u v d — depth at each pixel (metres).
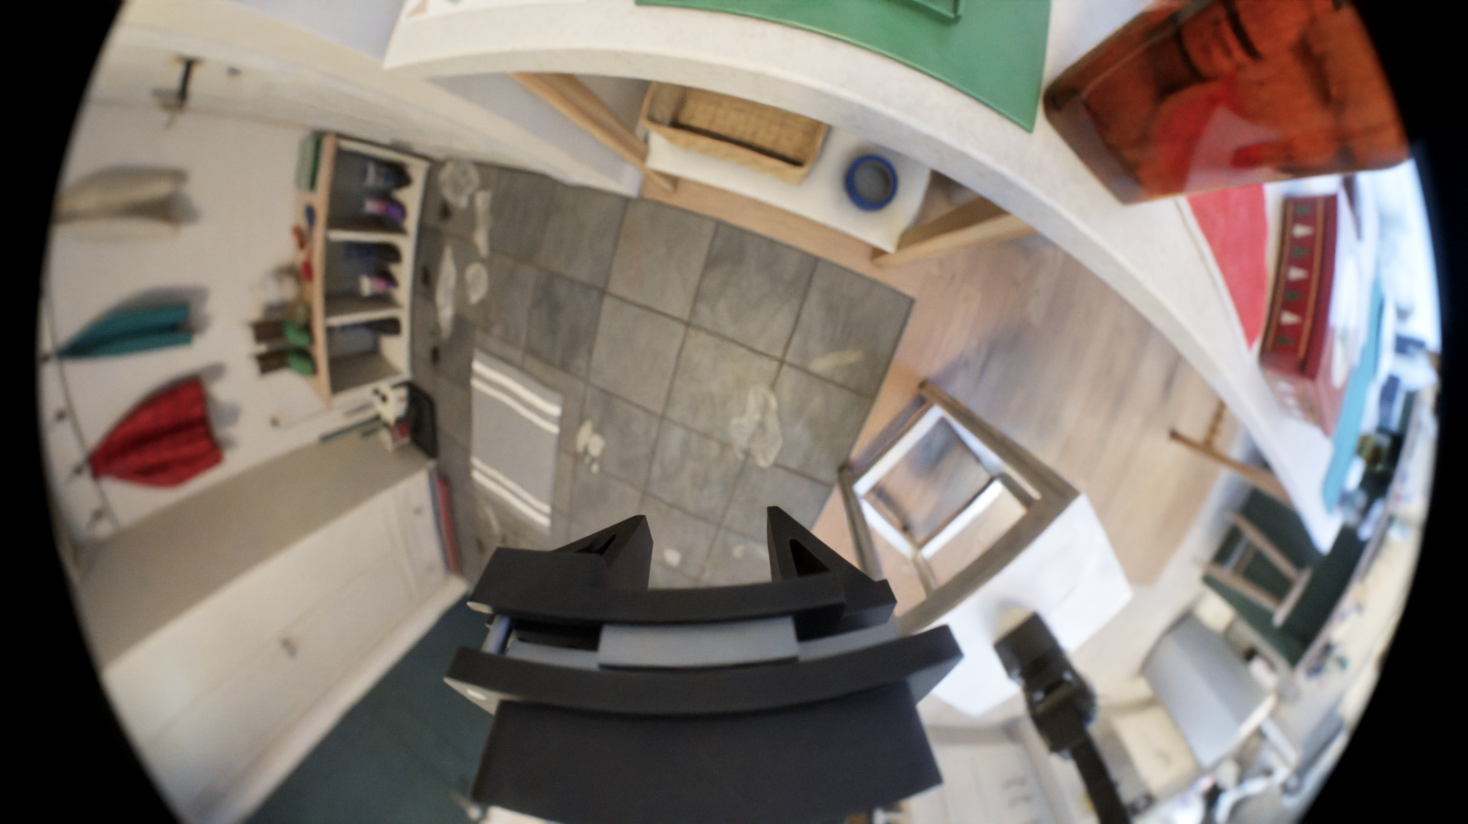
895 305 0.856
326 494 0.790
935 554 0.995
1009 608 0.346
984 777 0.876
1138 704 1.004
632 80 0.639
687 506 1.095
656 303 0.960
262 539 0.456
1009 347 0.819
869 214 0.623
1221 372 0.115
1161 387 0.715
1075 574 0.319
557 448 1.138
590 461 1.123
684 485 1.078
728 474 1.043
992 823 0.634
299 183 0.556
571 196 0.929
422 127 0.515
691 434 1.032
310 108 0.331
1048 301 0.766
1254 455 0.592
